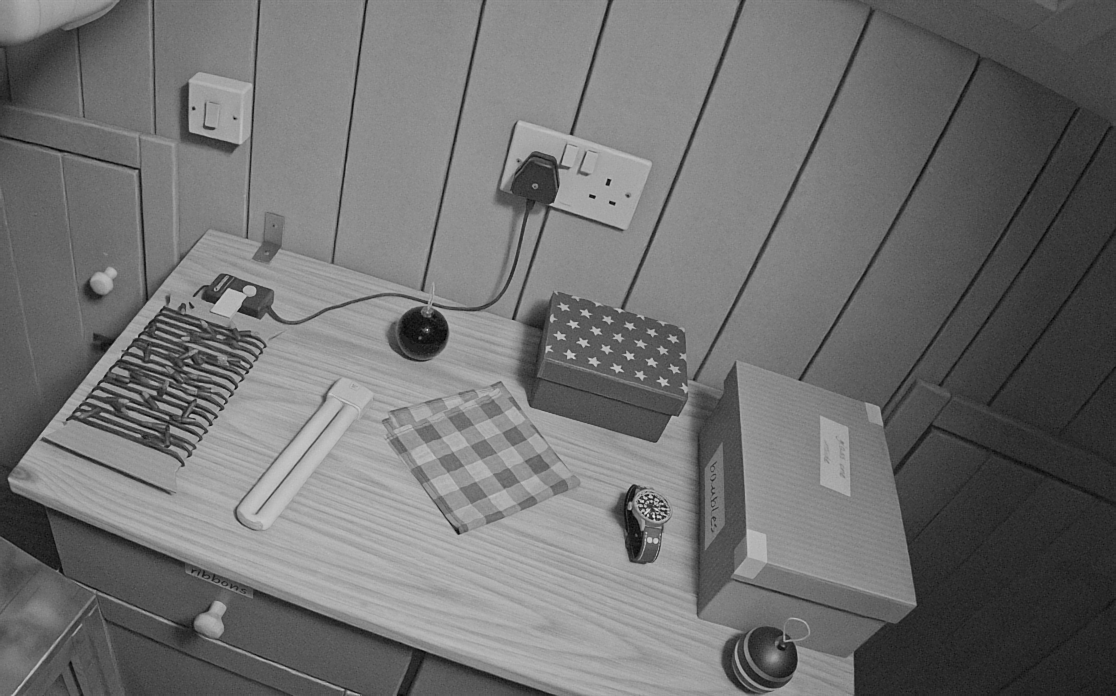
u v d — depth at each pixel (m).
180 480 0.818
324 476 0.840
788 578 0.678
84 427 0.827
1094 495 0.854
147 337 0.924
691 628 0.755
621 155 0.833
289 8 0.857
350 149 0.956
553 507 0.841
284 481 0.811
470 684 0.782
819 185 0.776
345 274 1.063
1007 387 0.826
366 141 0.942
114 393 0.852
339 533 0.795
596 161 0.847
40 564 0.740
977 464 0.897
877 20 0.641
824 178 0.769
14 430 1.624
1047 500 0.883
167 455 0.815
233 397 0.900
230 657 0.924
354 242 1.048
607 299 0.972
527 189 0.876
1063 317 0.739
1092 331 0.731
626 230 0.901
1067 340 0.753
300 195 1.027
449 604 0.753
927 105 0.672
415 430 0.888
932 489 0.950
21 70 1.029
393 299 1.038
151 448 0.818
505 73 0.827
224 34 0.904
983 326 0.797
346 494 0.827
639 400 0.874
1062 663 1.053
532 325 1.039
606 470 0.882
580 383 0.881
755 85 0.735
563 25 0.769
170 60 0.950
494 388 0.945
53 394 1.487
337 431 0.858
